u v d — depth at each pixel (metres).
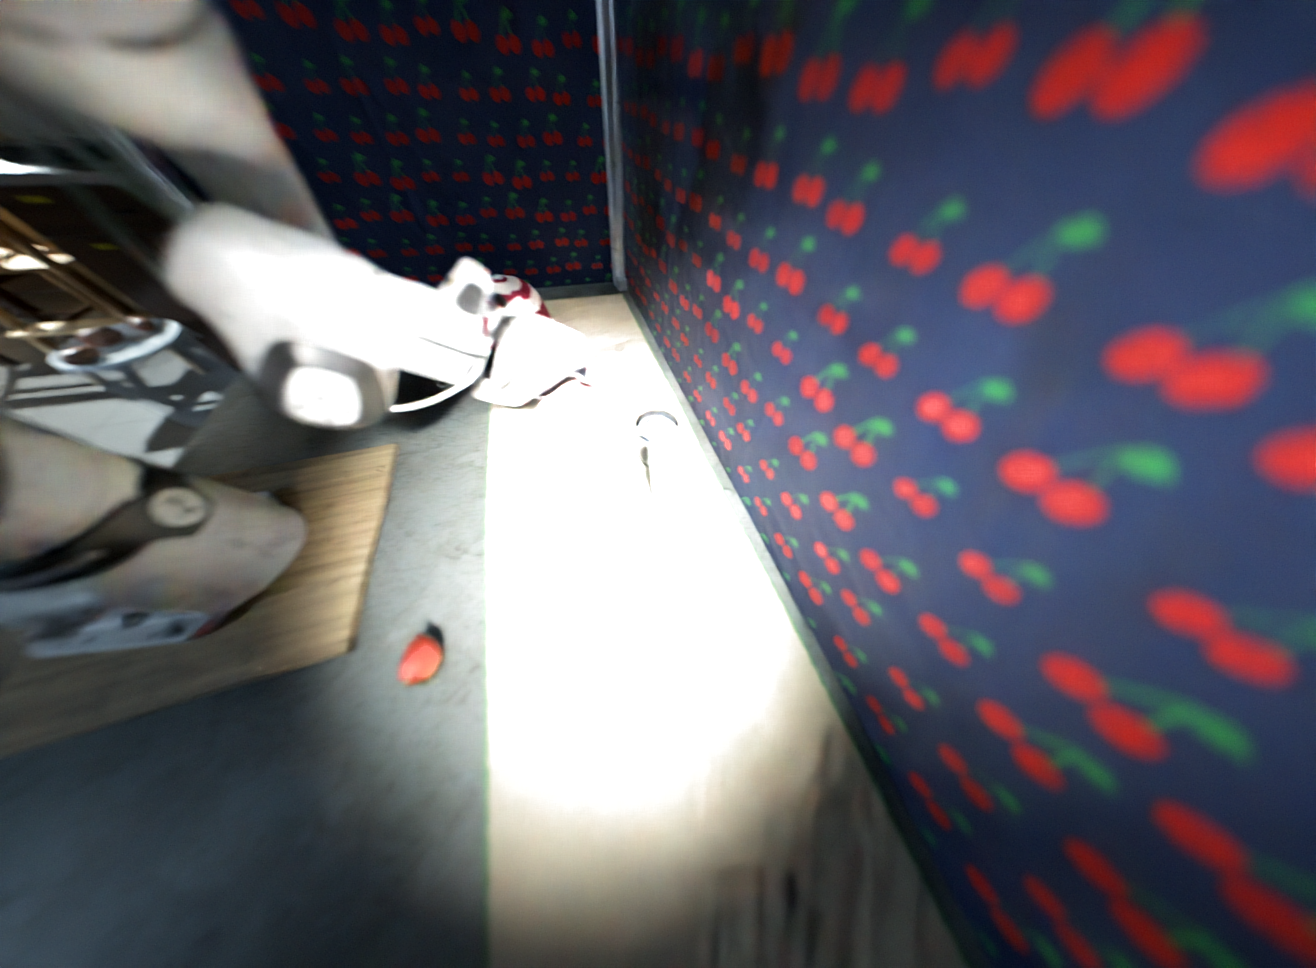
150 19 0.133
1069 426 0.132
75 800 0.249
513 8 0.477
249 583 0.329
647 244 0.600
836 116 0.198
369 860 0.240
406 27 0.463
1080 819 0.158
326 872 0.235
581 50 0.528
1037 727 0.167
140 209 1.125
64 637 0.268
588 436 0.512
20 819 0.242
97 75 0.134
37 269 1.259
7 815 0.243
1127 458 0.120
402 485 0.439
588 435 0.514
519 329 0.289
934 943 0.231
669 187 0.452
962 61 0.139
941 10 0.141
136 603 0.269
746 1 0.245
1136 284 0.110
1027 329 0.138
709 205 0.361
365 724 0.286
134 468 0.264
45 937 0.212
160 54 0.139
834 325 0.234
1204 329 0.100
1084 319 0.122
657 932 0.227
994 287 0.145
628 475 0.470
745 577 0.387
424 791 0.263
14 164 1.024
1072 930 0.172
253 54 0.444
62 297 2.014
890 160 0.174
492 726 0.290
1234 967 0.122
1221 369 0.099
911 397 0.192
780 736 0.297
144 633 0.303
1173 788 0.127
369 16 0.448
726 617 0.358
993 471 0.161
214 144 0.177
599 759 0.280
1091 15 0.107
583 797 0.266
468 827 0.252
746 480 0.424
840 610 0.298
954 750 0.216
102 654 0.298
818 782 0.279
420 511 0.416
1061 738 0.158
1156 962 0.143
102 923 0.217
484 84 0.526
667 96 0.399
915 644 0.227
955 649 0.200
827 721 0.306
